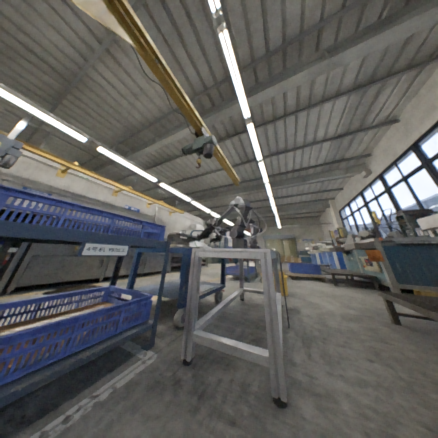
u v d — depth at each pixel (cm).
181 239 120.6
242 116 351.2
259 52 238.7
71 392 42.6
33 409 37.7
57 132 412.2
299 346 67.5
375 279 199.1
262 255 56.7
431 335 80.9
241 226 82.3
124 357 57.3
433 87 261.9
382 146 403.4
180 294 83.4
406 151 336.4
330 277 310.3
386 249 189.8
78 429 33.8
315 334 78.5
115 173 618.9
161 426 34.8
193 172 594.7
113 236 55.9
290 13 199.6
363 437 33.8
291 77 235.4
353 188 592.3
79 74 265.4
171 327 81.6
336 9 195.3
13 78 286.5
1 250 179.1
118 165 487.9
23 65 264.2
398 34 187.4
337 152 462.3
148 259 265.1
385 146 392.8
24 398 40.5
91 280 206.7
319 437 33.6
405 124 326.1
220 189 742.2
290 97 304.7
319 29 214.2
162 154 491.6
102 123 381.5
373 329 85.9
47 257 154.2
